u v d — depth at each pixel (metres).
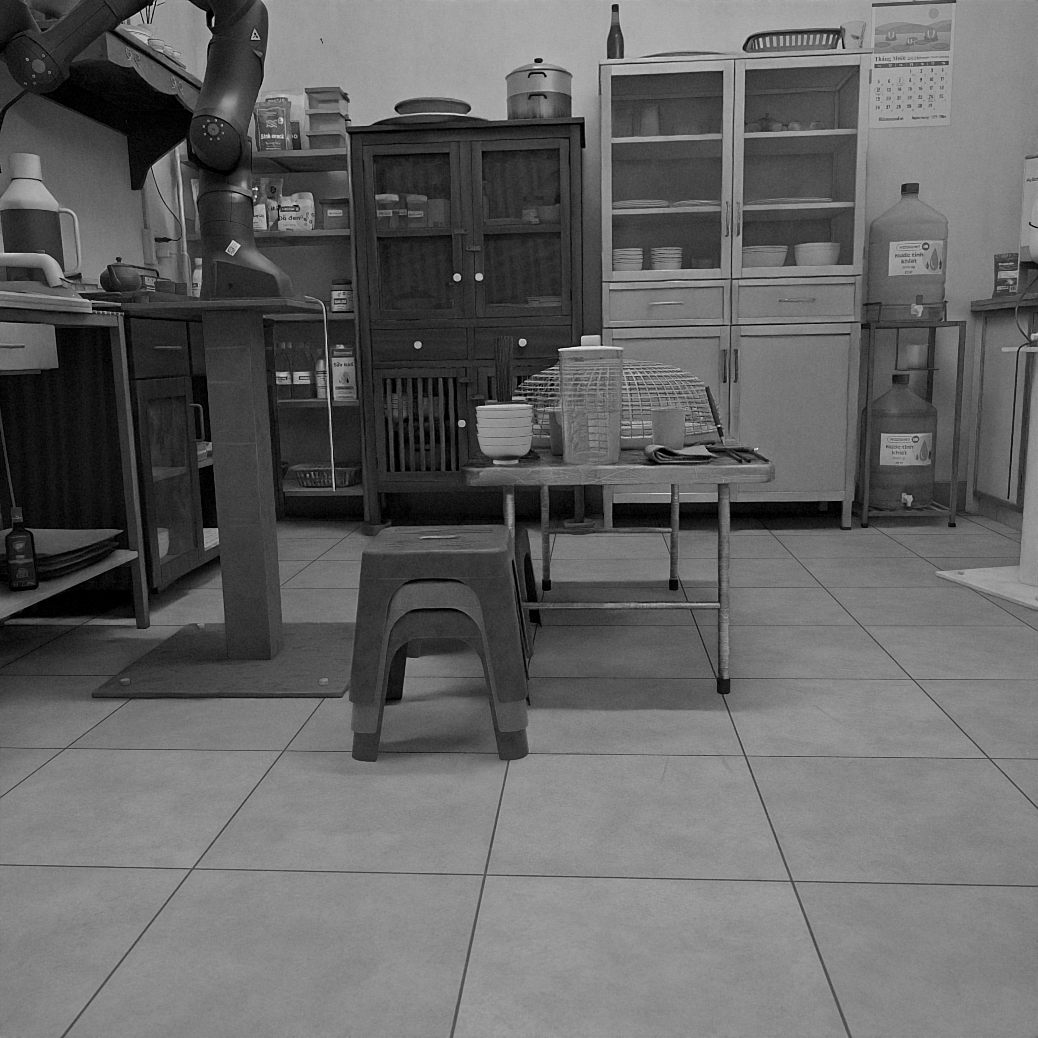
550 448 2.257
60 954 1.150
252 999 1.062
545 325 3.593
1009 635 2.314
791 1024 1.004
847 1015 1.016
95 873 1.329
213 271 2.042
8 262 2.313
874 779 1.565
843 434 3.588
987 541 3.406
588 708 1.902
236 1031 1.012
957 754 1.653
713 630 2.407
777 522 3.861
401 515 4.134
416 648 2.240
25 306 1.981
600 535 3.670
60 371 2.523
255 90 2.042
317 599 2.798
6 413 2.553
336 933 1.179
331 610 2.674
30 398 2.541
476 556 1.639
